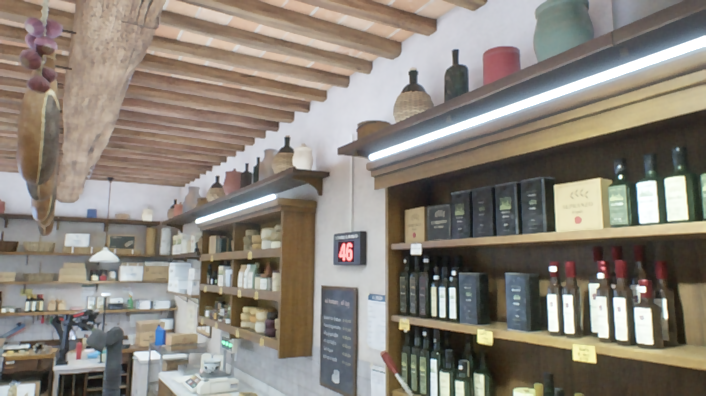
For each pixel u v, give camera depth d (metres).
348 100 3.334
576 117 1.458
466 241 1.926
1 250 6.320
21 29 2.716
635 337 1.415
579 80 1.714
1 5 2.403
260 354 4.326
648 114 1.293
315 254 3.582
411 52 2.758
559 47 1.677
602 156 1.727
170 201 7.637
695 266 1.454
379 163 2.298
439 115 2.096
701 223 1.233
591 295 1.615
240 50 2.964
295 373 3.699
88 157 4.156
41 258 6.744
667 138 1.548
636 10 1.410
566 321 1.576
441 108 2.073
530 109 1.577
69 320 5.487
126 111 4.050
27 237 6.694
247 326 4.217
